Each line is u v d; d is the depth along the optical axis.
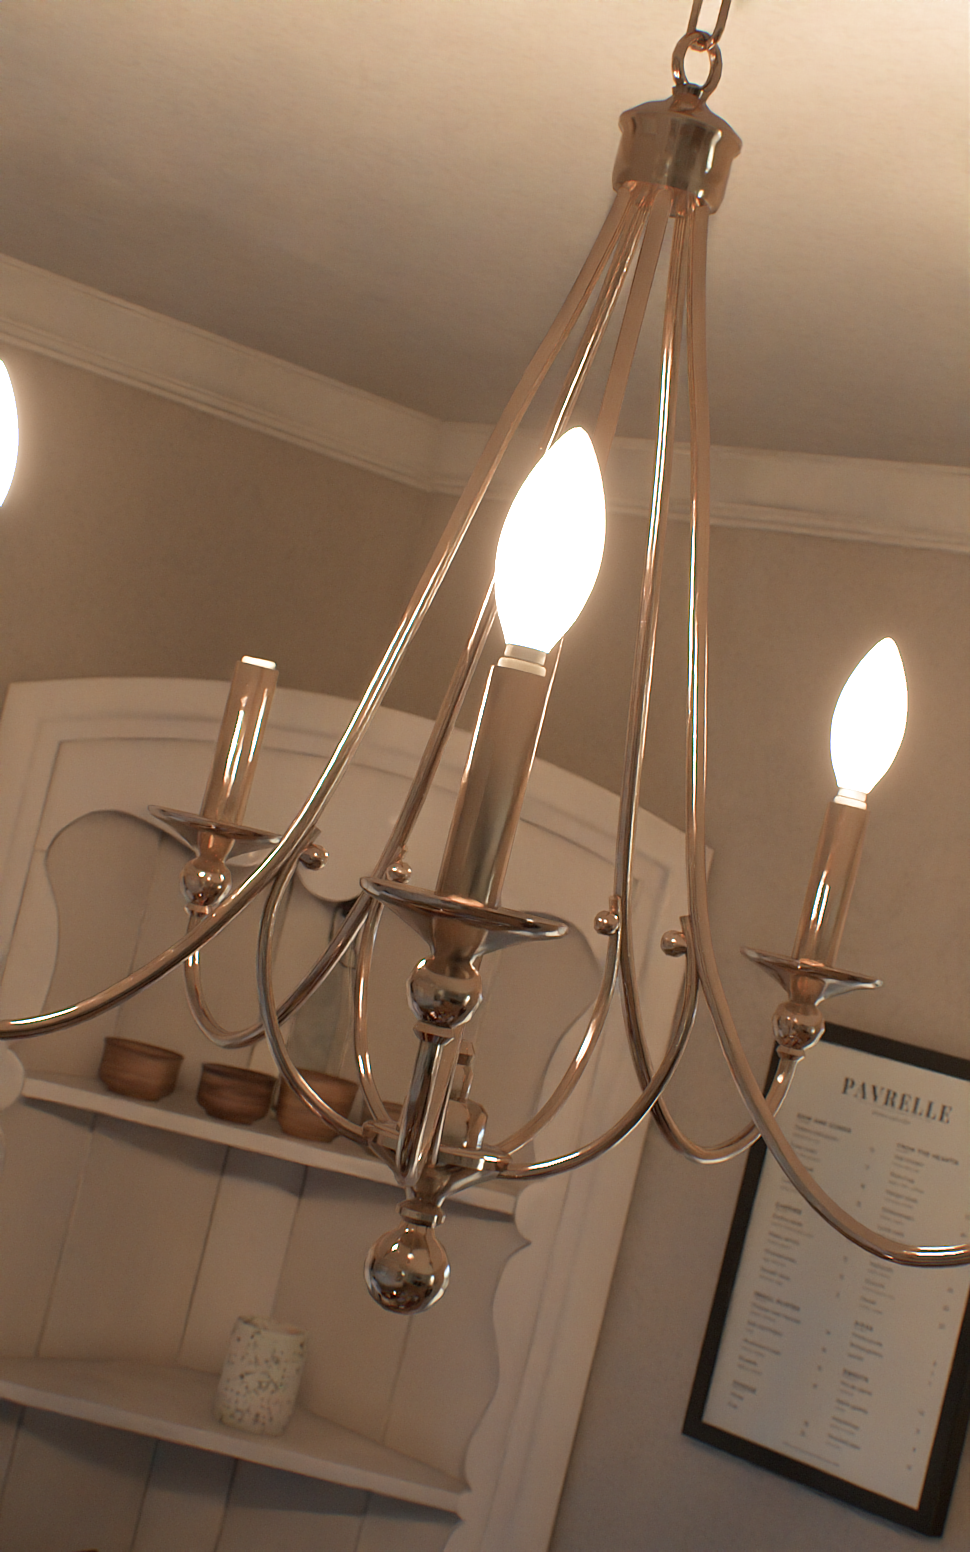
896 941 2.965
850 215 2.006
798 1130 2.976
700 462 1.251
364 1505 3.313
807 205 2.007
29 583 3.193
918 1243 2.849
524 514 0.996
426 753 1.328
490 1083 3.299
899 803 2.995
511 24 1.738
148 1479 3.478
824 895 1.458
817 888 1.461
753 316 2.428
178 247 2.744
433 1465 3.250
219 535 3.364
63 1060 3.298
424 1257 1.245
